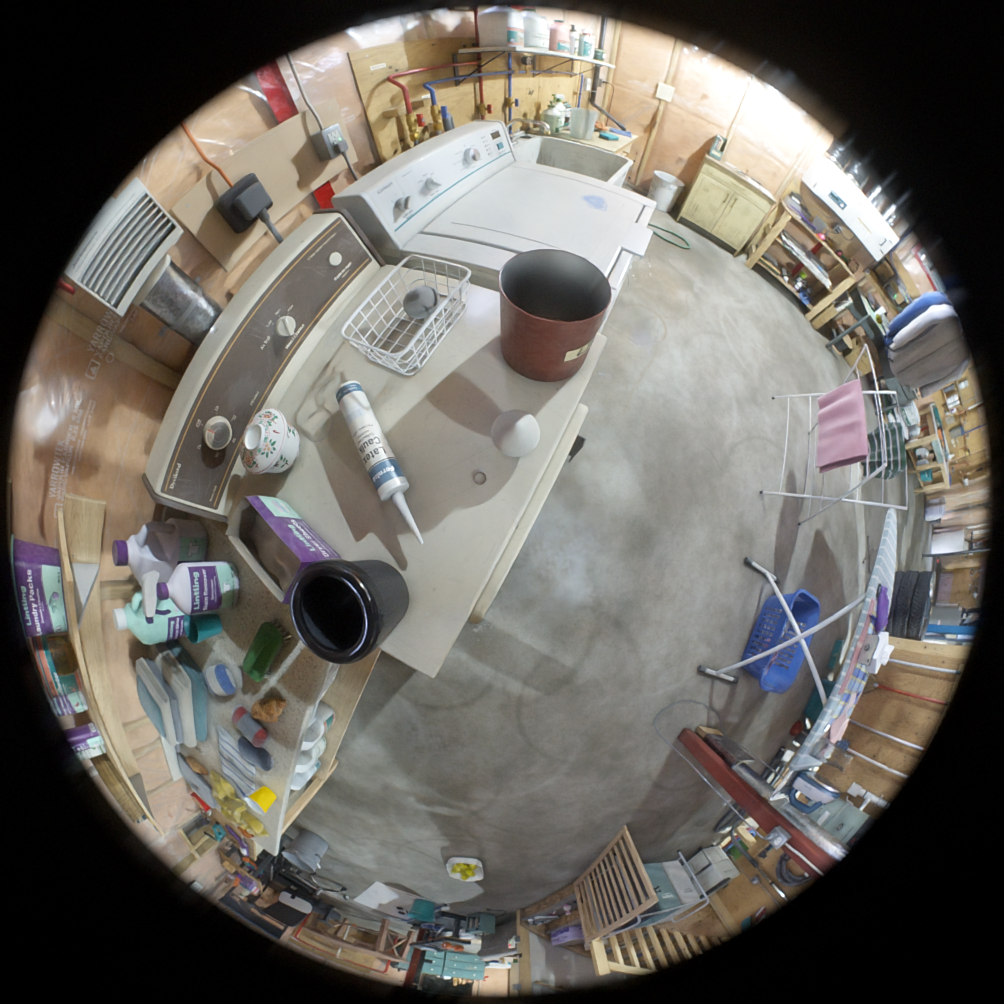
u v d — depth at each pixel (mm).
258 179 220
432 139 423
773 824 291
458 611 454
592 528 1372
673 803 1130
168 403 390
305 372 511
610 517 1376
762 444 1407
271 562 412
